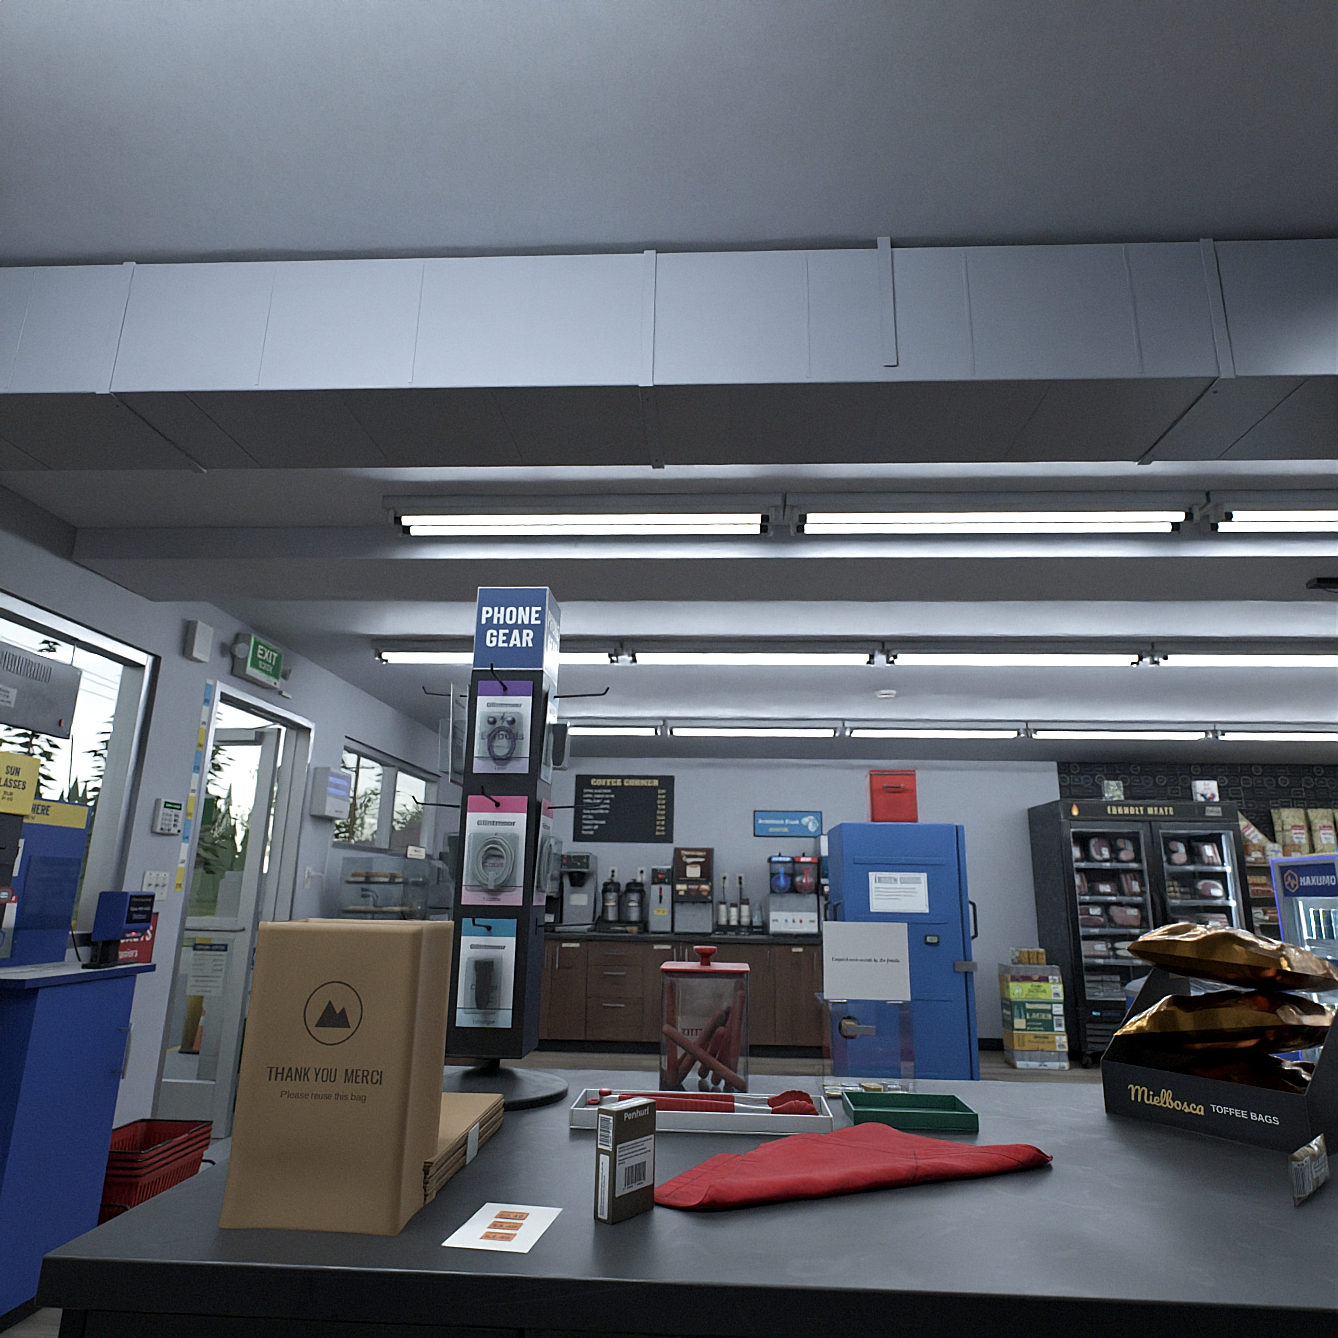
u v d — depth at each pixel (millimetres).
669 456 1894
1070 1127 1077
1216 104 1384
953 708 5781
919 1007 4461
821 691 5370
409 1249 676
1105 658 4227
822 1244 700
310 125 1451
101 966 2769
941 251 1667
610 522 2763
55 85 1387
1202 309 1608
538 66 1341
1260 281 1617
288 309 1709
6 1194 2396
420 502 2794
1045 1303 613
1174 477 2597
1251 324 1596
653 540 2982
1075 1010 6656
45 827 2937
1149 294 1622
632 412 1723
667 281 1681
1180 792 7769
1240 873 6780
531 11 1257
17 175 1565
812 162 1507
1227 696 5313
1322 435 1763
